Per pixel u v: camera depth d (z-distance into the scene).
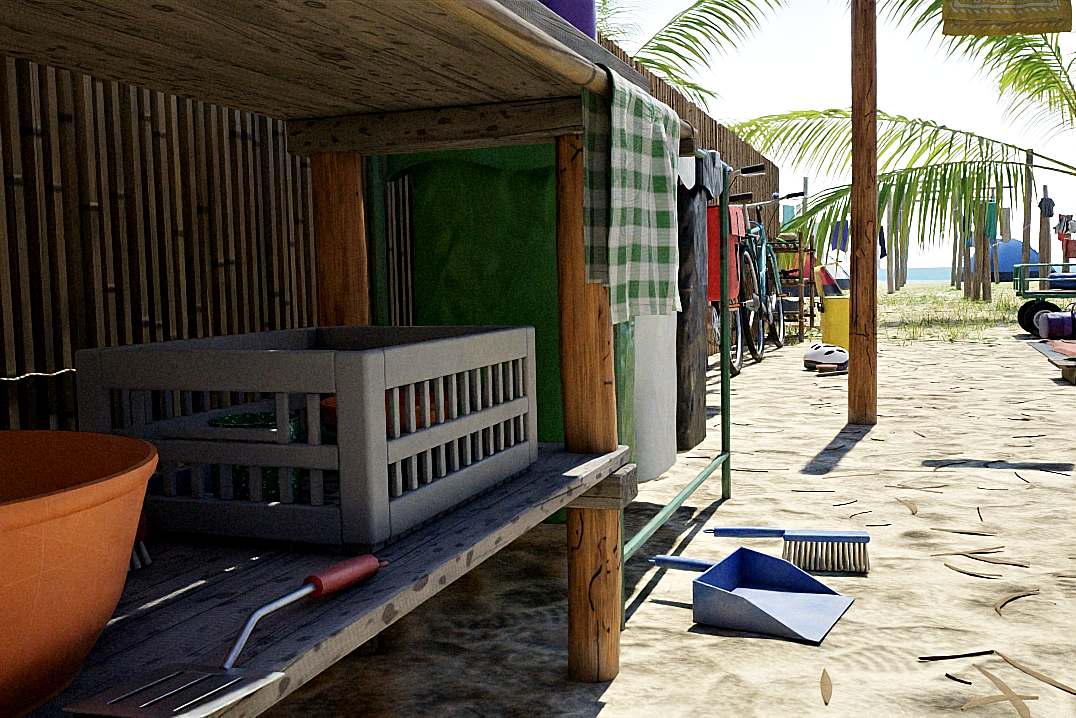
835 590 1.714
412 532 0.928
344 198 1.423
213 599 0.751
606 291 1.319
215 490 0.974
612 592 1.344
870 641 1.481
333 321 1.435
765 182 8.918
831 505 2.328
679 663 1.410
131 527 0.600
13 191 1.080
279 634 0.673
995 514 2.209
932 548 1.953
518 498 1.069
